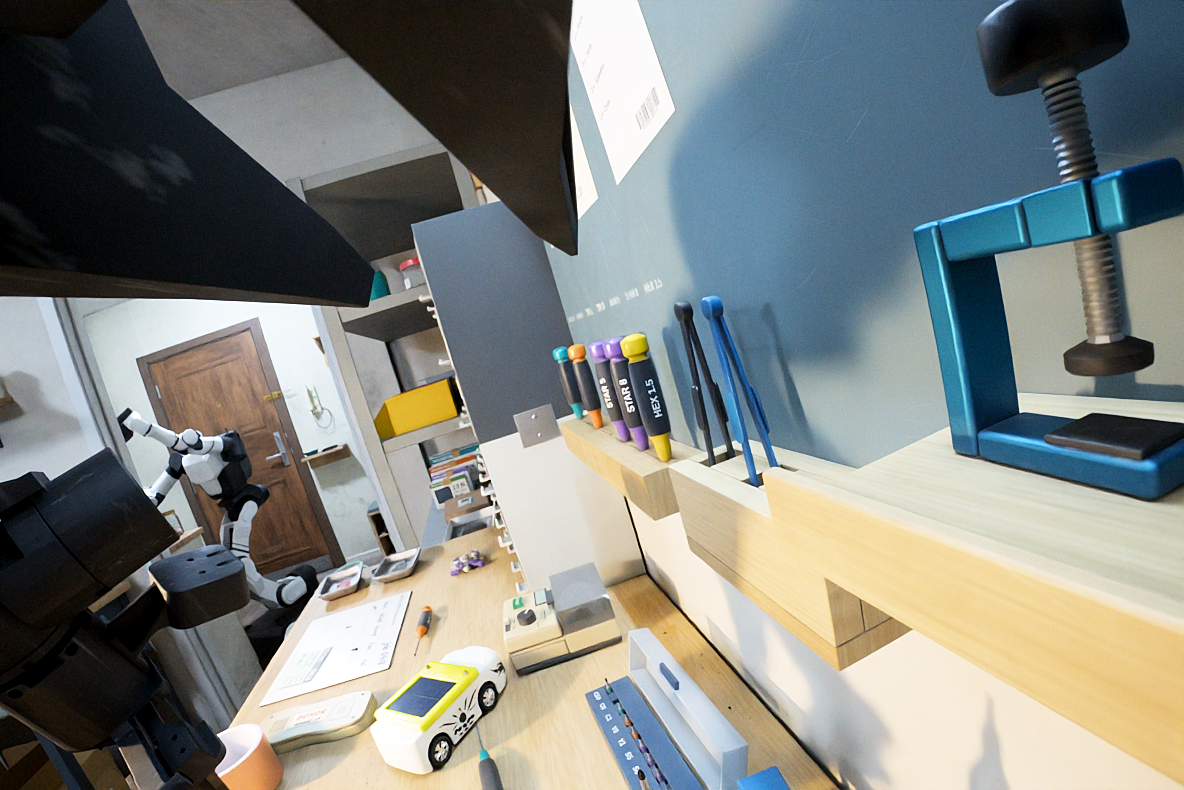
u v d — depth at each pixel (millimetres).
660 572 664
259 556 3906
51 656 205
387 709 472
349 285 114
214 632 2236
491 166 60
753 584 210
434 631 722
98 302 3292
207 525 3788
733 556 222
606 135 325
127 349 3545
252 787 434
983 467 88
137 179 74
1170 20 67
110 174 70
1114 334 65
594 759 413
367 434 1122
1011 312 115
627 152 304
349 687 621
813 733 346
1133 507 61
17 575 184
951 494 83
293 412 3894
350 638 755
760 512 185
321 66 1792
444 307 638
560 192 71
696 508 251
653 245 316
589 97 329
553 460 685
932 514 79
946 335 91
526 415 672
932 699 209
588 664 554
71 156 65
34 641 192
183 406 3685
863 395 179
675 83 226
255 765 444
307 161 1818
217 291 87
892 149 132
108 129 70
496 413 664
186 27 1353
